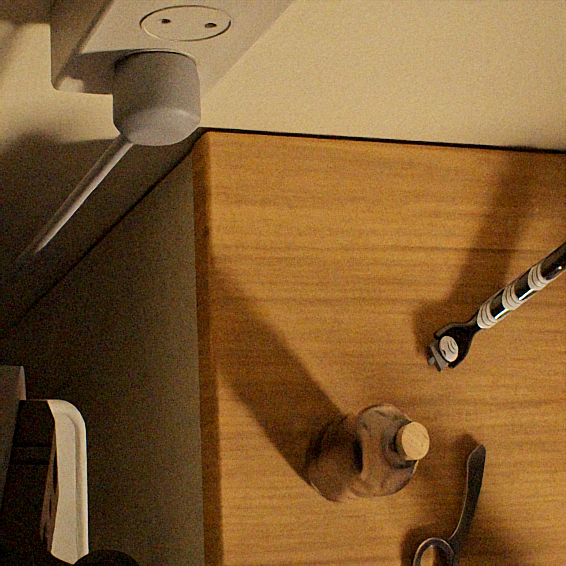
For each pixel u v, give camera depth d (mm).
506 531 840
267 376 800
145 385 927
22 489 248
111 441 1004
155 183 918
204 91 648
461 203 861
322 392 811
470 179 866
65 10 610
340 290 824
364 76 747
